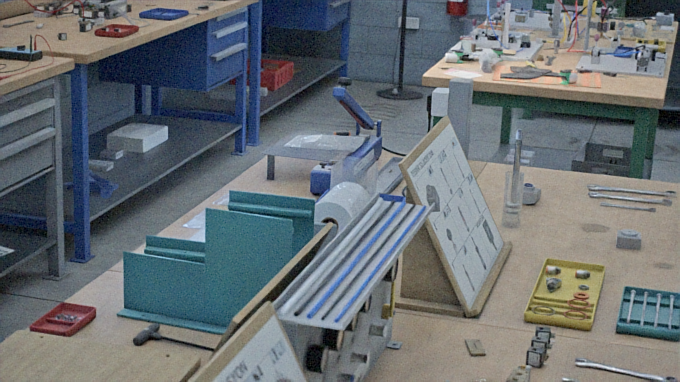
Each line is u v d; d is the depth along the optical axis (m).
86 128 5.039
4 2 5.620
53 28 5.416
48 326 2.286
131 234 5.521
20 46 4.715
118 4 5.758
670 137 7.690
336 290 1.801
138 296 2.358
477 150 7.193
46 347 2.160
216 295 2.300
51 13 5.755
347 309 1.727
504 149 6.554
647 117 4.563
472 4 8.623
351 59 8.973
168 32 5.611
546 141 7.465
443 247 2.407
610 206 3.171
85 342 2.187
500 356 2.246
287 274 1.799
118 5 5.759
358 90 8.664
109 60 6.395
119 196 5.485
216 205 3.048
